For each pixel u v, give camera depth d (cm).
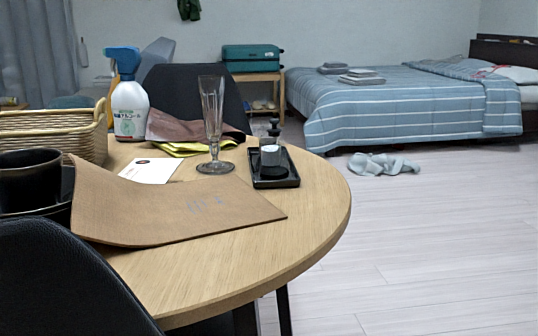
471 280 180.9
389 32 465.4
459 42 481.9
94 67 427.0
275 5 437.7
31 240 34.7
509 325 154.9
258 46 402.9
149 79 142.6
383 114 327.2
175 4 422.0
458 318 158.5
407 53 475.8
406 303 166.8
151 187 76.4
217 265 54.7
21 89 410.7
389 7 457.3
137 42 426.7
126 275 52.7
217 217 66.6
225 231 62.9
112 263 55.3
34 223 34.9
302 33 450.5
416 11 463.4
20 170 57.9
